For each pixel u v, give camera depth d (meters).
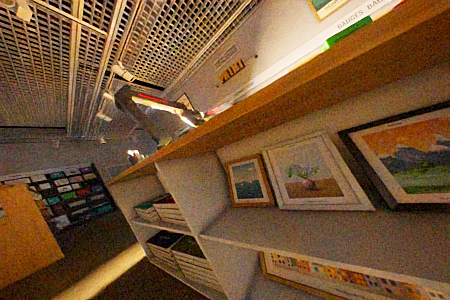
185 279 0.636
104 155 4.807
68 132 3.741
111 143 5.126
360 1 1.464
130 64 2.372
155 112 4.146
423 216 0.250
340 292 0.390
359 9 1.466
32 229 1.536
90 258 1.362
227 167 0.647
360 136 0.358
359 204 0.314
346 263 0.210
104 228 2.400
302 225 0.328
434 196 0.256
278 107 0.223
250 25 2.093
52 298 0.923
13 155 3.387
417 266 0.179
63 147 4.112
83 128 3.832
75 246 1.894
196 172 0.543
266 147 0.524
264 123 0.343
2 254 1.357
